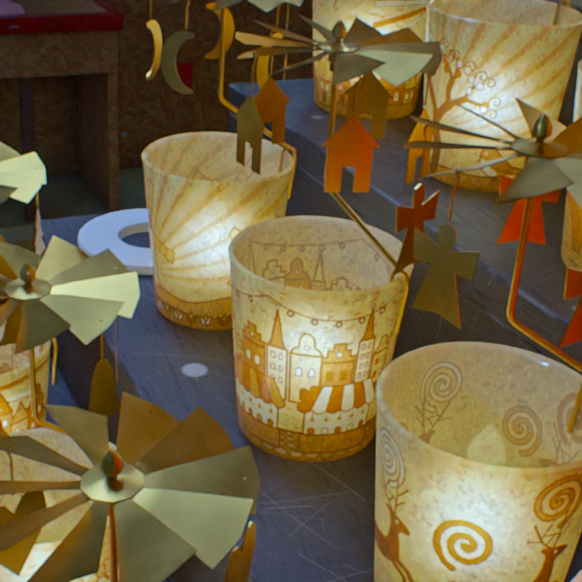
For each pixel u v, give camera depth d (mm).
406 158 524
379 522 327
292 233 434
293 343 384
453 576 306
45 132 1340
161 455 270
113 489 255
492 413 352
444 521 298
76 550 236
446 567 305
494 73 457
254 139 365
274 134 409
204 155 527
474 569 302
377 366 401
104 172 1262
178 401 447
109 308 337
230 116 632
